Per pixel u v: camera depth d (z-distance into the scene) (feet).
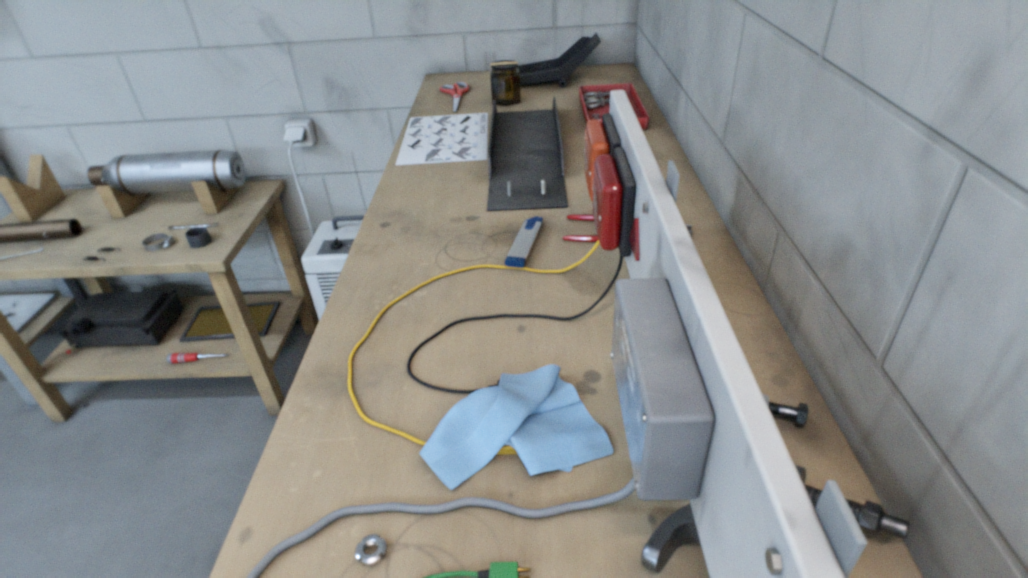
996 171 1.273
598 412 2.091
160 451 5.852
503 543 1.711
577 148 3.972
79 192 6.214
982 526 1.352
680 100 3.879
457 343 2.433
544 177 3.613
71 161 6.179
